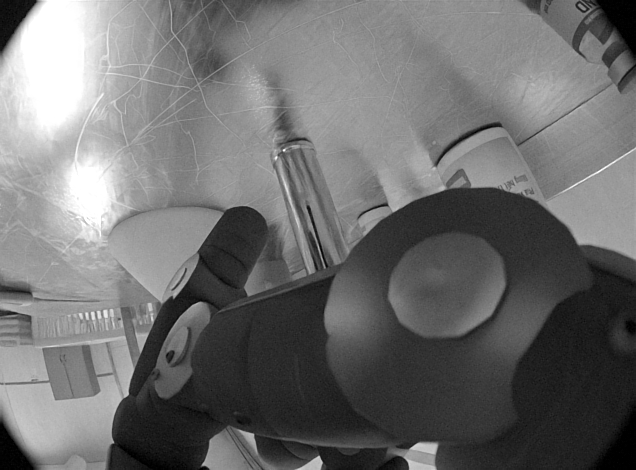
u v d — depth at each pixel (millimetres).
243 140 106
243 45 58
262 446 53
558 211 222
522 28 56
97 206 99
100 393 2525
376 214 282
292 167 114
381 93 100
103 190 91
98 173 79
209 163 112
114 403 2609
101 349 2913
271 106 91
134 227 125
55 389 1735
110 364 2908
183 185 120
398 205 309
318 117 107
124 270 205
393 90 99
